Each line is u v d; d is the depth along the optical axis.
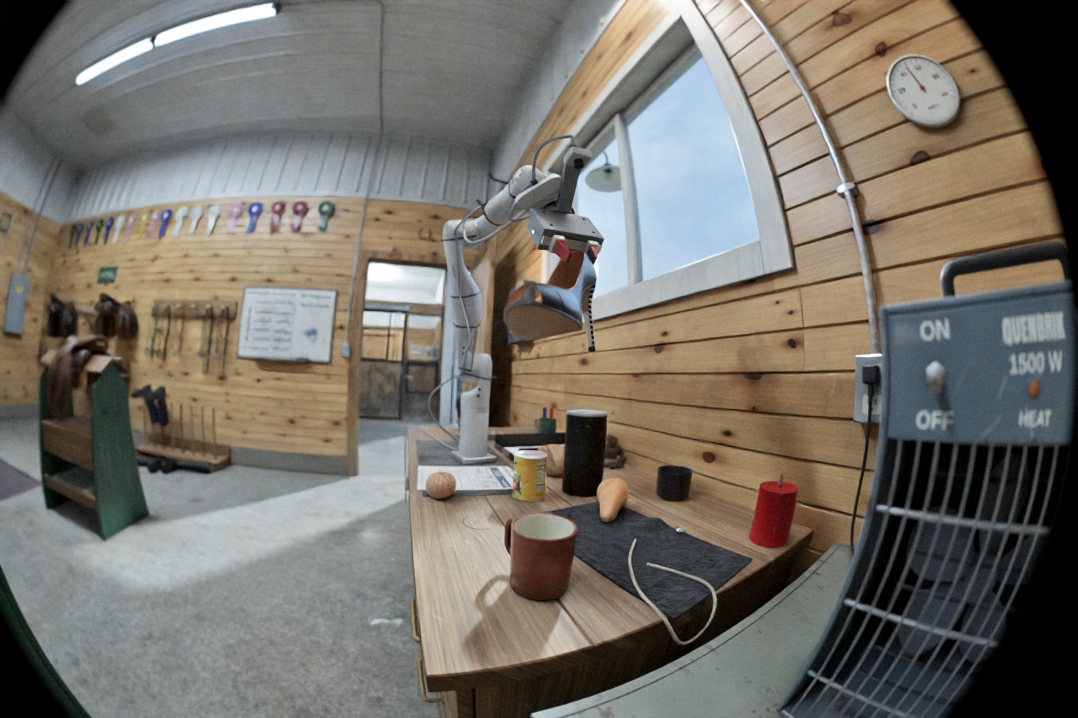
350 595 1.133
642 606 0.309
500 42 1.874
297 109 2.373
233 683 0.444
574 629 0.280
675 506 0.630
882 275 0.314
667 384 0.876
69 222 1.521
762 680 0.149
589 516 0.598
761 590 0.373
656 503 0.658
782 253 0.511
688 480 0.660
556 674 0.258
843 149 0.335
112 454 0.897
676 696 0.167
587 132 1.388
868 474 0.322
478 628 0.281
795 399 0.497
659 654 0.302
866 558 0.113
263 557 1.229
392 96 2.454
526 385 1.989
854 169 0.325
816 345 0.458
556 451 0.908
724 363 0.686
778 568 0.388
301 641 0.767
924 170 0.182
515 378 2.198
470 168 3.287
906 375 0.099
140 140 1.768
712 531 0.487
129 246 2.040
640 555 0.431
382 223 3.002
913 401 0.092
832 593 0.227
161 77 1.168
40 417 0.561
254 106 2.119
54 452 0.603
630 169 1.192
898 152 0.222
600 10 1.084
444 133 3.097
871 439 0.329
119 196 1.907
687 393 0.799
